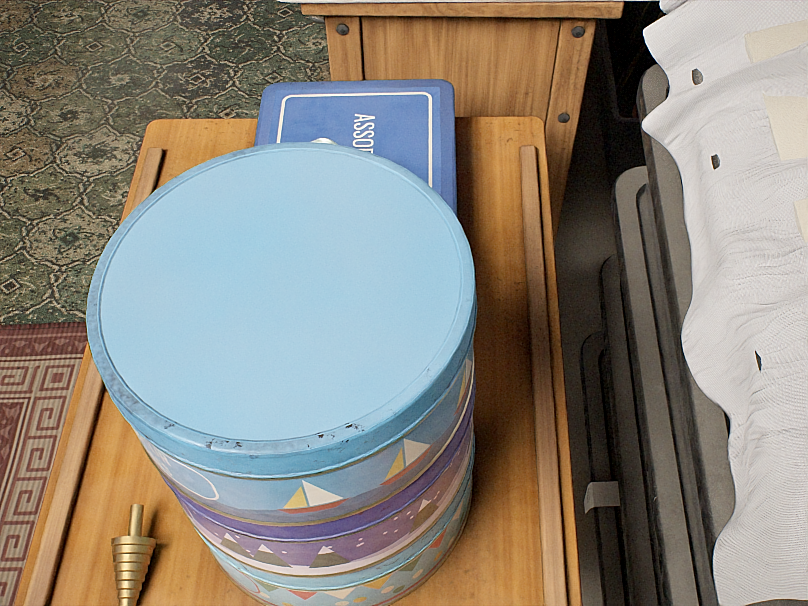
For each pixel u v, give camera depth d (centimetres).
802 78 61.6
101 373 47.3
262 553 55.9
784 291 56.3
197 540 69.4
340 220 52.8
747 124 64.0
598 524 118.4
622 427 105.5
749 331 57.0
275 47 200.0
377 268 50.6
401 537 57.7
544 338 77.6
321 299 49.6
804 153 59.7
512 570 67.1
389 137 85.8
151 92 193.0
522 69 100.7
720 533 61.7
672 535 81.8
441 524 61.6
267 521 51.0
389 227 52.3
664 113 68.8
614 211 104.7
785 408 52.9
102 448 74.2
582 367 132.2
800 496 49.8
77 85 195.2
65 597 67.2
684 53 70.9
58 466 73.4
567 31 95.7
